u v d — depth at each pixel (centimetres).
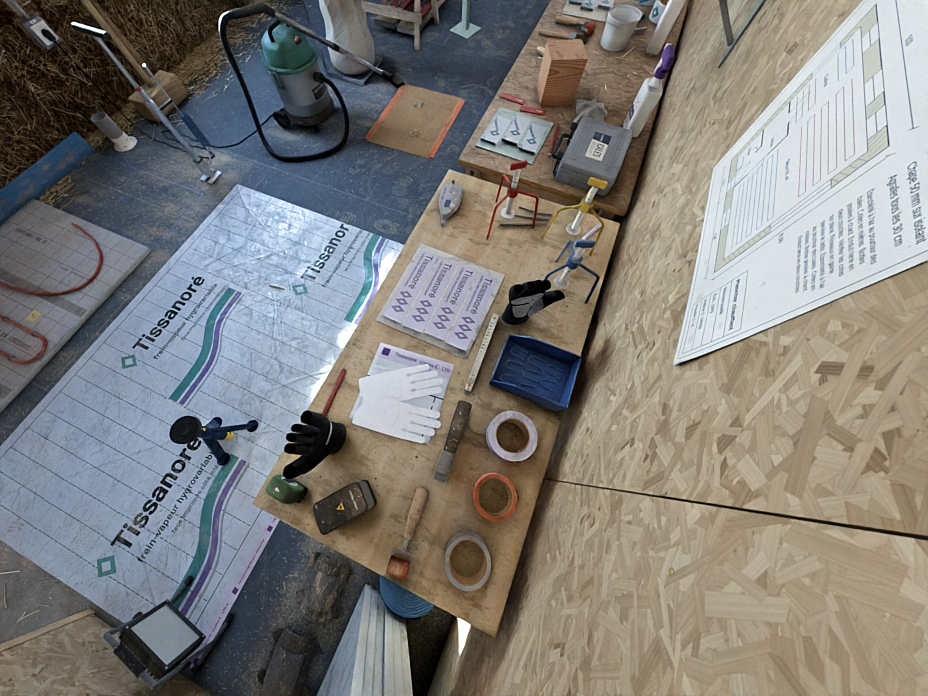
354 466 79.6
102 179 224.1
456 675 93.9
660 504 38.2
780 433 27.2
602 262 101.1
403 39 282.8
